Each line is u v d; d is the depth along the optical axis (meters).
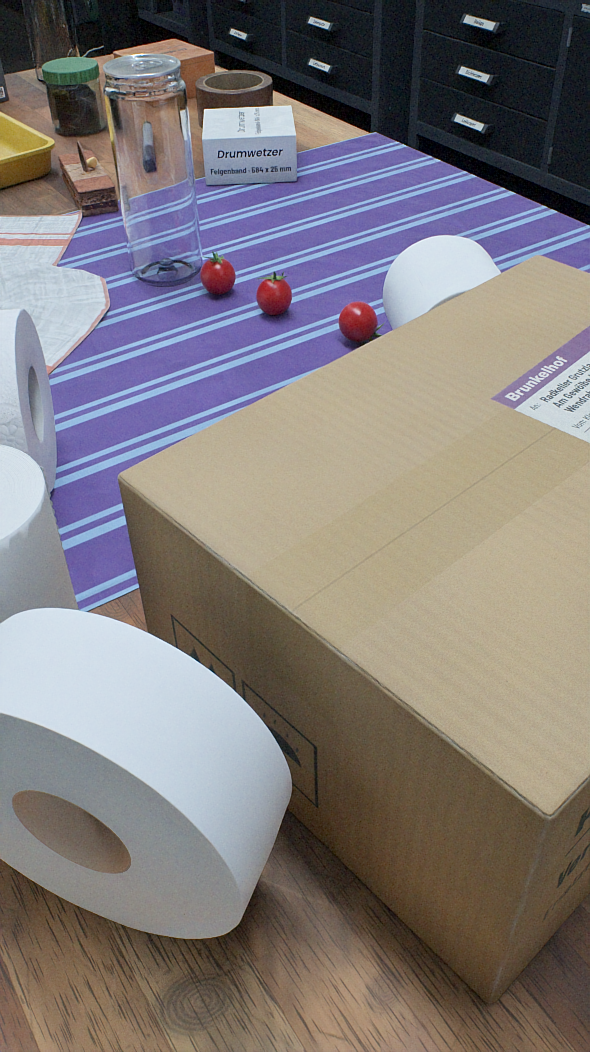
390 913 0.374
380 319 0.747
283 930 0.370
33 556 0.375
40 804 0.351
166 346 0.724
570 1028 0.340
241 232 0.884
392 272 0.665
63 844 0.351
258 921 0.373
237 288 0.795
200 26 3.993
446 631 0.306
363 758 0.322
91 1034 0.343
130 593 0.518
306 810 0.390
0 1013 0.349
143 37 4.701
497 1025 0.341
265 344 0.722
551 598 0.316
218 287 0.771
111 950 0.366
